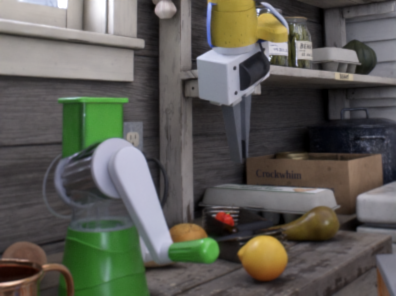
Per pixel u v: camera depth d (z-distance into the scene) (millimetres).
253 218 1119
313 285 751
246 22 778
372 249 935
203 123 1365
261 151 1566
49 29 983
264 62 818
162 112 1188
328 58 1413
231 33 775
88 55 1070
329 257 876
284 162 1349
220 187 1247
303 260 864
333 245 956
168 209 1143
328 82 1453
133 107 1174
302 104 1804
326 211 992
